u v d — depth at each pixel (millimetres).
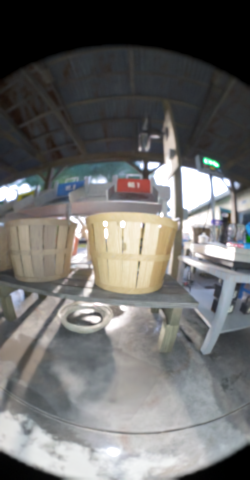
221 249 488
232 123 888
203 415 165
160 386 327
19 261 518
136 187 893
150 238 449
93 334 631
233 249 402
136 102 1161
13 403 160
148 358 474
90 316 805
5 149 1772
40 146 2151
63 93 803
